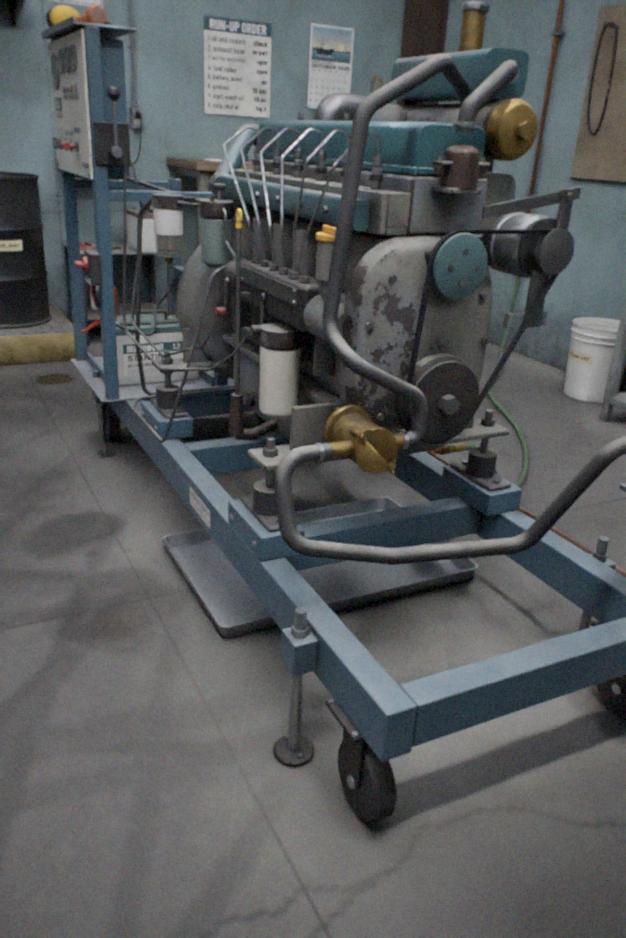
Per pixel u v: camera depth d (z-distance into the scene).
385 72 5.038
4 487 2.638
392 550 1.470
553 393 3.993
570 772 1.560
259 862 1.331
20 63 4.123
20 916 1.223
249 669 1.805
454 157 1.455
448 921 1.250
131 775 1.494
